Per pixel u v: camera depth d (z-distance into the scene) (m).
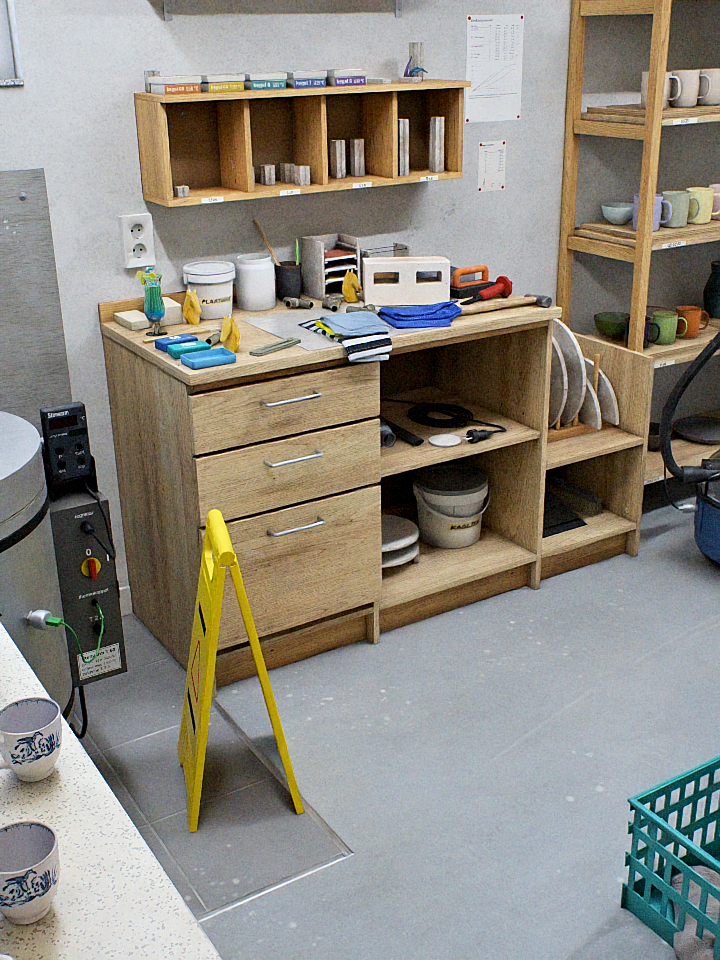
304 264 3.134
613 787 2.464
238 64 2.896
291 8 2.924
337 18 3.002
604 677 2.878
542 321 3.000
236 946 2.056
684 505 3.347
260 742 2.640
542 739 2.633
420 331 2.774
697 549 3.563
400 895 2.169
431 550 3.318
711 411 4.323
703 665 2.923
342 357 2.660
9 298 2.744
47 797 1.049
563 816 2.377
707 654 2.974
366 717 2.729
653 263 3.924
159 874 0.951
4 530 1.962
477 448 3.035
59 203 2.766
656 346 3.652
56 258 2.806
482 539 3.383
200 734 2.284
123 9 2.701
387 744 2.625
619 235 3.495
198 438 2.534
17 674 1.250
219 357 2.512
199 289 2.886
